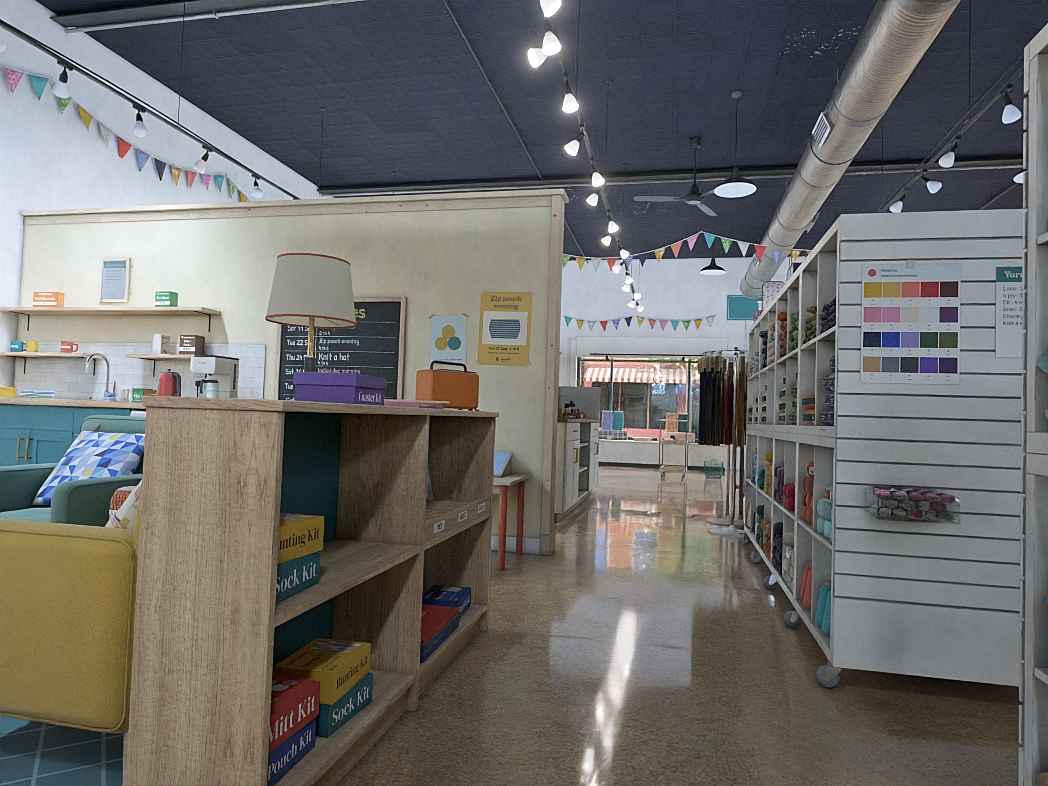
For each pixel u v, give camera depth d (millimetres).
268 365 4910
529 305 4497
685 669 2437
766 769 1749
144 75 6633
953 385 2196
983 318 2185
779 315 3525
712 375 5389
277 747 1408
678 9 5320
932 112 6893
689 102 6860
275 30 5813
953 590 2170
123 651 1461
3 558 1525
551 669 2392
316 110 7340
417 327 4667
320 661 1688
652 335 13475
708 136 7657
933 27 3988
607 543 4864
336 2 5213
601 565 4124
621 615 3083
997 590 2143
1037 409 1196
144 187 6670
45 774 1600
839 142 5637
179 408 1328
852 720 2060
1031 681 1184
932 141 7584
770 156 8165
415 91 6828
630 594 3461
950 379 2196
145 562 1330
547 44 3478
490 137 7893
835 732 1975
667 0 5211
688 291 13357
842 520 2251
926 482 2201
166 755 1301
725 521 6010
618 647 2648
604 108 7057
